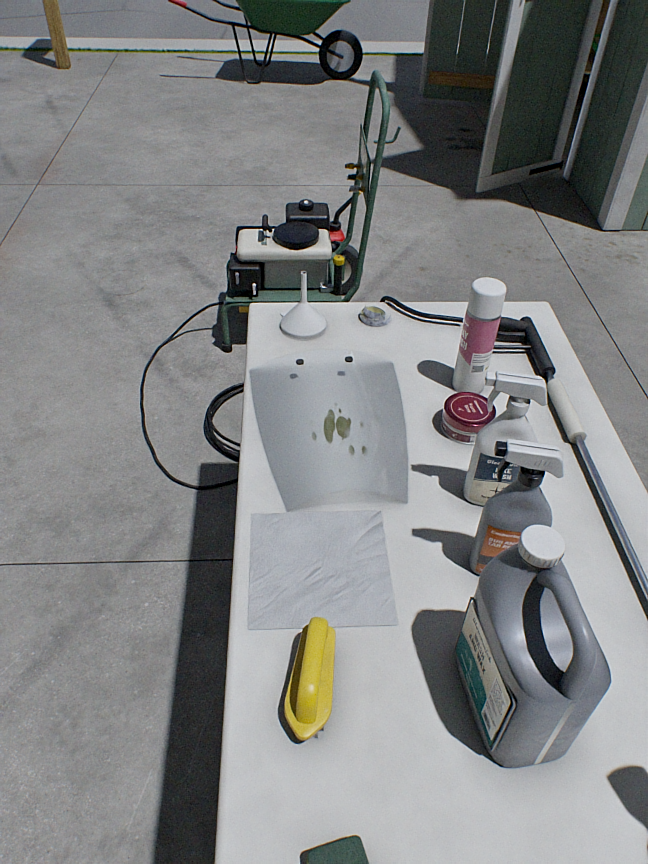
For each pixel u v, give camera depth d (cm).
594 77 362.0
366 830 81.5
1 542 202.4
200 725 164.2
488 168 372.7
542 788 85.4
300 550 111.1
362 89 516.6
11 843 145.1
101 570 195.9
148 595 190.2
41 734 161.9
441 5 458.6
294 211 260.5
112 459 228.2
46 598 188.8
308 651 89.2
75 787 153.5
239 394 254.1
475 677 88.3
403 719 91.4
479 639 85.3
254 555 110.2
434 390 141.8
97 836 146.5
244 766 86.5
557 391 137.6
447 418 129.2
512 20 322.8
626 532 115.5
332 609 103.3
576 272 324.6
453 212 368.3
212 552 201.4
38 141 428.2
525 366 148.5
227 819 82.1
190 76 530.6
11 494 216.1
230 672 95.8
